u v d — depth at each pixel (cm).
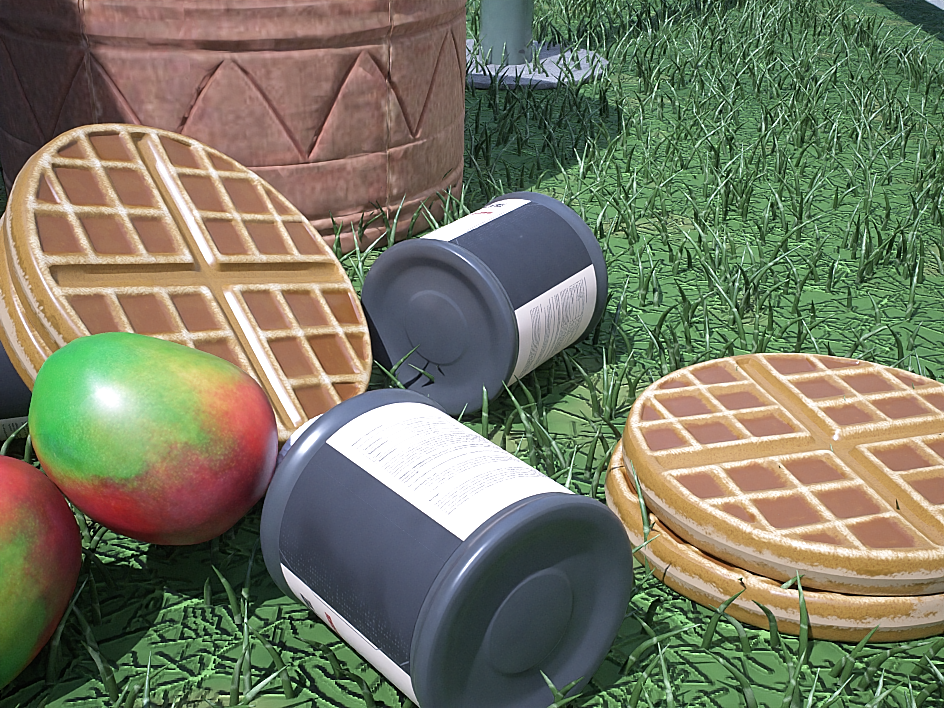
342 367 58.1
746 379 58.9
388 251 61.1
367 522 41.0
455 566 38.0
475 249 60.0
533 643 41.3
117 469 43.2
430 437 43.1
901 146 105.4
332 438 44.0
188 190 58.2
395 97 80.7
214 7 73.1
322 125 78.2
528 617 40.7
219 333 53.5
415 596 38.7
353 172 80.5
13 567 41.2
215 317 54.1
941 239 87.4
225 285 56.2
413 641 38.6
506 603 39.7
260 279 58.3
